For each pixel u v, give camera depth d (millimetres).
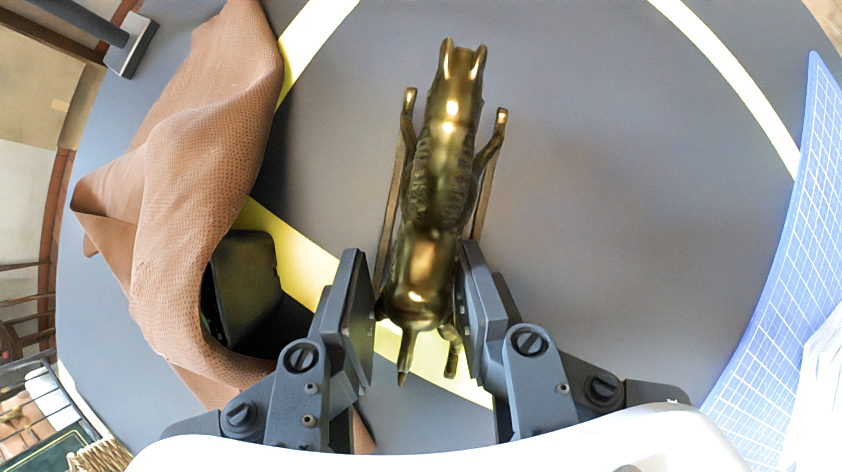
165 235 80
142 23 122
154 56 136
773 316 128
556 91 130
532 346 57
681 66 123
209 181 89
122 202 131
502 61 130
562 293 137
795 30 107
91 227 123
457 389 142
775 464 138
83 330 159
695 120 126
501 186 135
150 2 132
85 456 302
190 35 134
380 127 135
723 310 133
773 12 109
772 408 133
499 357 61
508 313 74
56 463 344
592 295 136
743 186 126
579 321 138
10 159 605
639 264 134
